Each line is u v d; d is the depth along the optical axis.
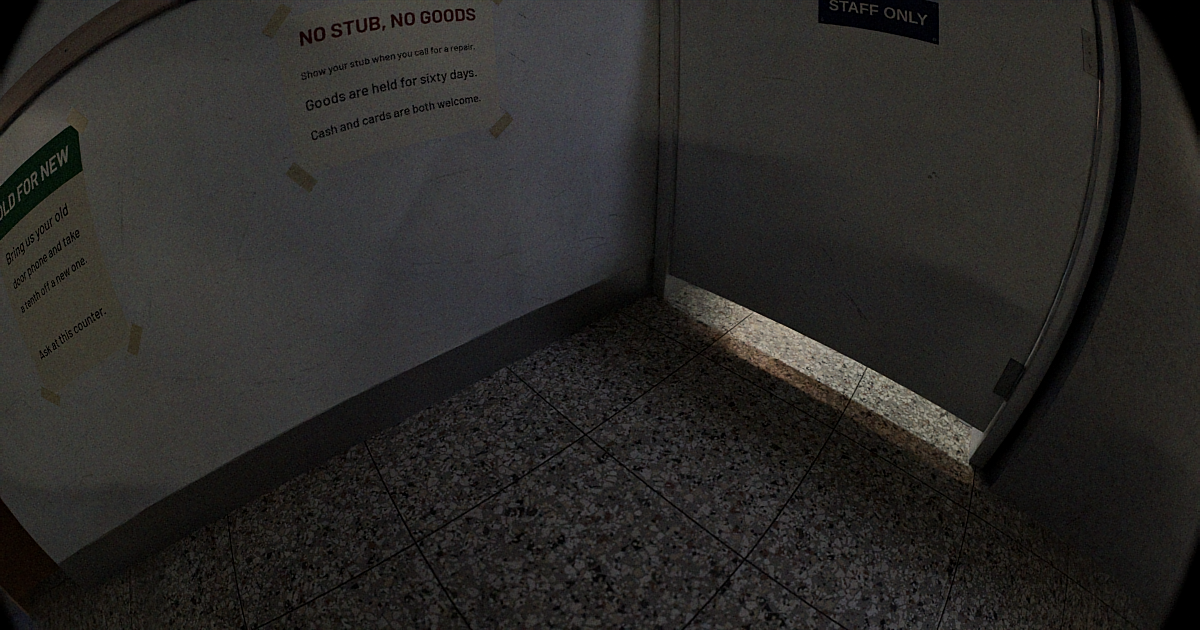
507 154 0.563
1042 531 0.299
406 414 0.631
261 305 0.399
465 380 0.693
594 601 0.390
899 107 0.396
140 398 0.287
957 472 0.457
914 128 0.393
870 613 0.322
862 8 0.352
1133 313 0.141
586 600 0.391
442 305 0.602
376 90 0.389
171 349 0.315
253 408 0.431
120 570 0.249
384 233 0.488
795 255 0.653
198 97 0.233
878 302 0.556
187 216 0.284
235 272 0.357
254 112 0.296
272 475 0.480
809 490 0.490
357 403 0.556
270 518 0.441
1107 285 0.181
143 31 0.127
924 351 0.511
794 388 0.669
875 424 0.576
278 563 0.384
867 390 0.648
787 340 0.792
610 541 0.455
